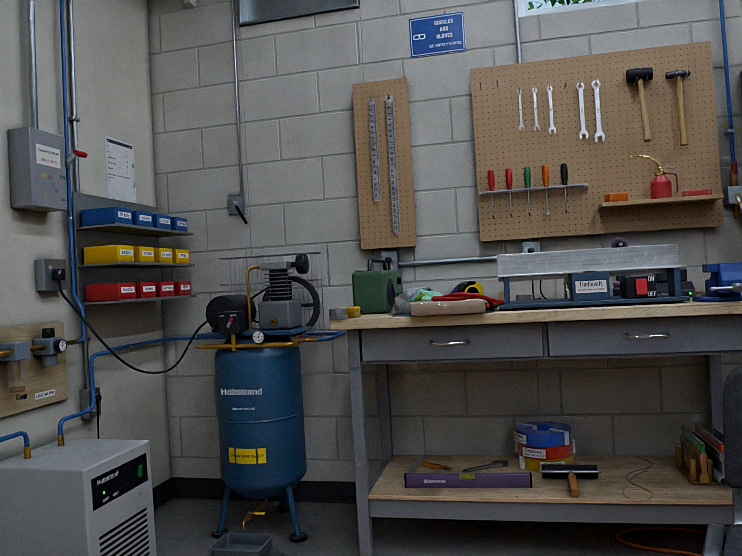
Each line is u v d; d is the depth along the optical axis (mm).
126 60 2841
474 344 2128
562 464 2285
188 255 2893
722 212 2403
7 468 1903
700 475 2086
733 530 1206
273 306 2493
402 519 2591
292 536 2436
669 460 2396
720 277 1908
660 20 2502
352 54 2798
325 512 2720
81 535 1843
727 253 2454
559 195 2543
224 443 2467
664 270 2096
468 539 2353
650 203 2375
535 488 2183
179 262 2813
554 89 2543
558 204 2544
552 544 2261
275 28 2882
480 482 2225
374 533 2461
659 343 1992
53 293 2302
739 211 2442
